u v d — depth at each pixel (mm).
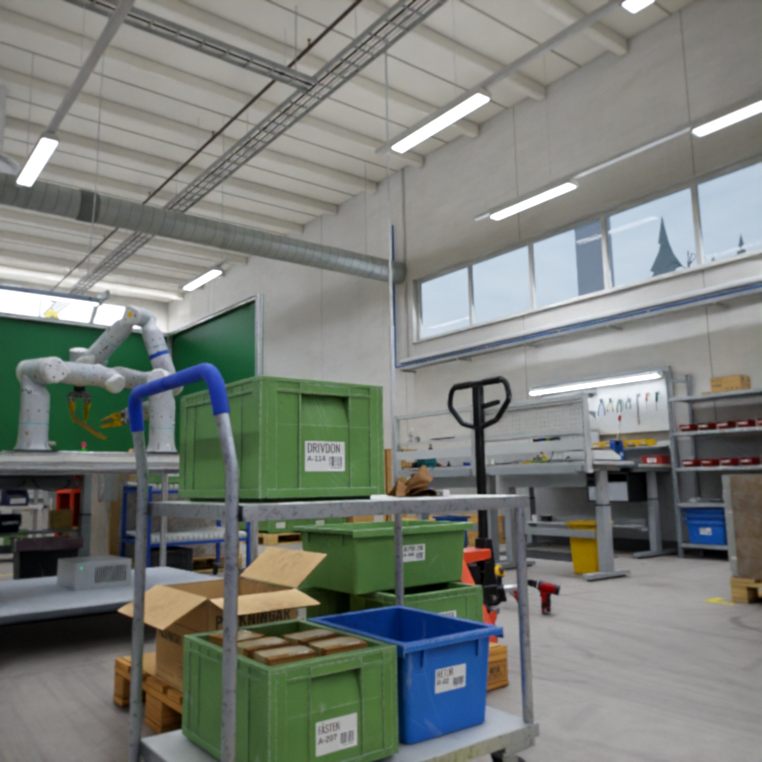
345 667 1382
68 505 6964
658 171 7707
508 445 5968
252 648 1443
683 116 7520
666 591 4759
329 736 1345
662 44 7789
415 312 10934
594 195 8359
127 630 3759
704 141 7309
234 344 4218
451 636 1562
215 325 4442
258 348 3933
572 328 8386
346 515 1382
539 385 8612
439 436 10200
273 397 1368
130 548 5844
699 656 3007
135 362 4806
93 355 3738
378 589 2533
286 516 1301
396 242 11374
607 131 8281
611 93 8278
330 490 1420
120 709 2419
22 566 4825
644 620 3794
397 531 2051
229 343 4270
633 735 2092
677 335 7382
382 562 2552
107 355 3766
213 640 1565
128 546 5836
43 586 3847
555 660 2981
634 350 7773
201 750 1492
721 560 6495
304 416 1415
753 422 6418
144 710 2404
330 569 2592
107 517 5855
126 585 3831
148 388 1508
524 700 1633
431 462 7043
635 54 8056
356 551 2485
